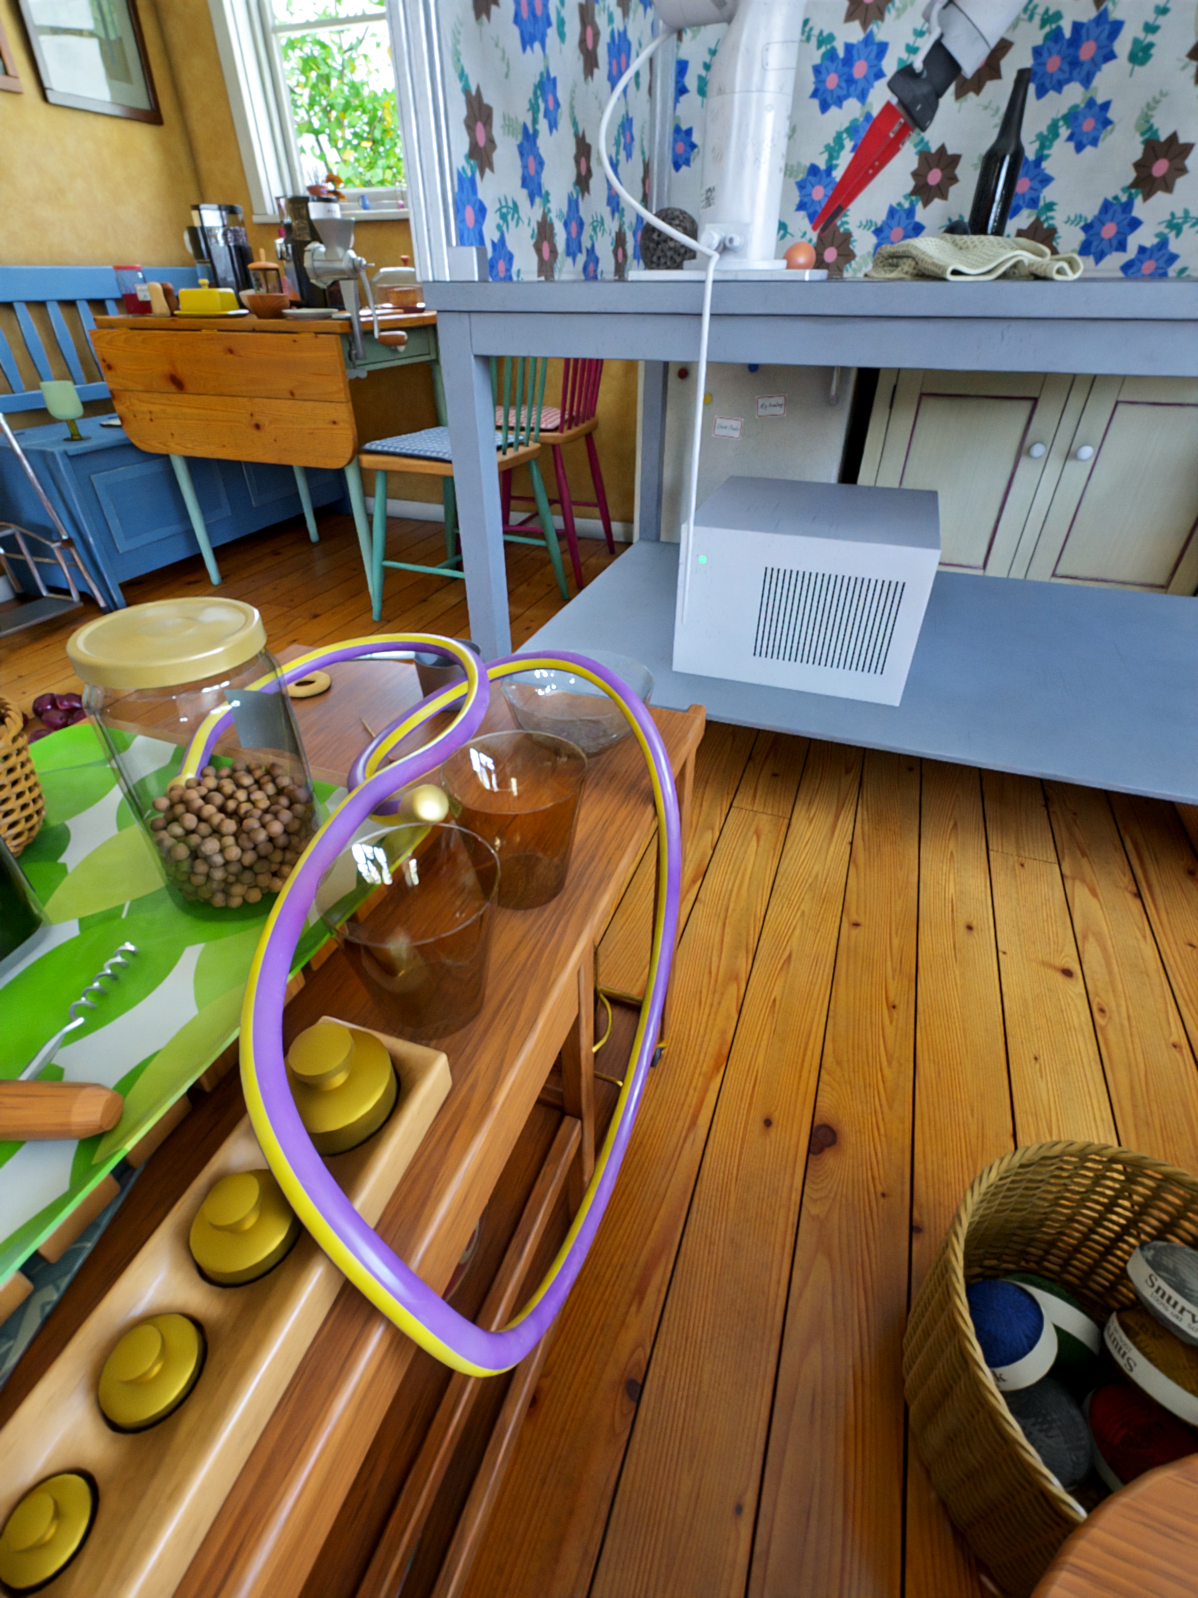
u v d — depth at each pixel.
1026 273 0.811
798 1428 0.639
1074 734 1.140
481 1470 0.522
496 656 1.225
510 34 1.001
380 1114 0.299
